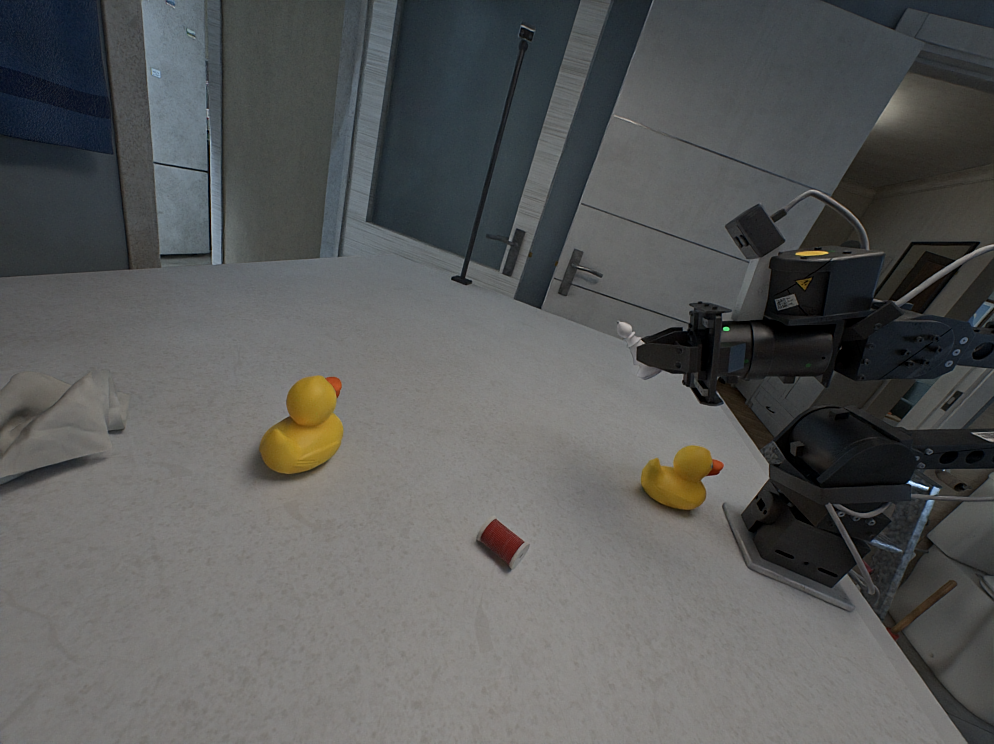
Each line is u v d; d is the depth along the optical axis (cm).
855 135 137.7
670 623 35.3
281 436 33.5
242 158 210.3
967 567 167.9
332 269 102.4
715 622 37.0
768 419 391.0
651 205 151.6
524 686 26.9
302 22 178.6
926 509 135.2
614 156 145.7
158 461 33.9
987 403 159.9
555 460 53.5
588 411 71.7
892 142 309.5
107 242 100.5
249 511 32.3
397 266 128.7
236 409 42.8
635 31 148.5
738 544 48.9
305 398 35.1
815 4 124.2
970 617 155.0
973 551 165.4
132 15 87.5
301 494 35.4
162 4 244.0
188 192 300.8
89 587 24.2
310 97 189.4
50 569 24.4
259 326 61.7
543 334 109.5
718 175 145.8
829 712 32.3
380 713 23.1
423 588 31.0
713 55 131.3
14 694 19.3
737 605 39.8
